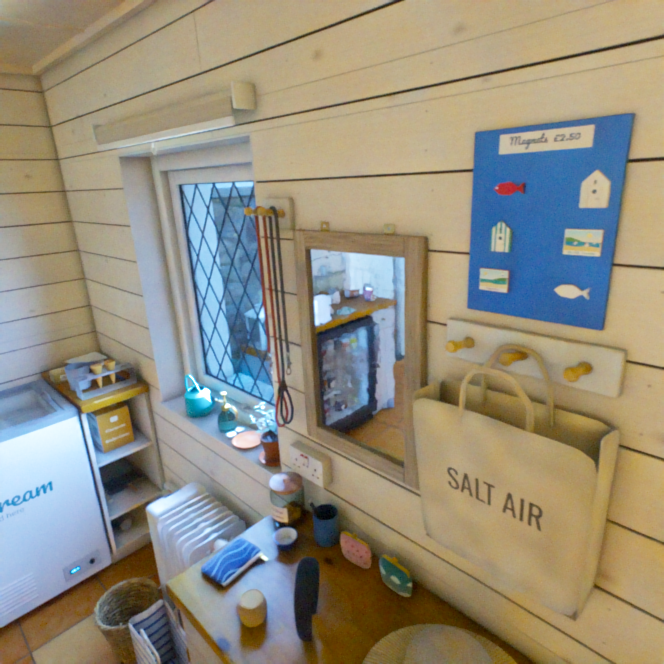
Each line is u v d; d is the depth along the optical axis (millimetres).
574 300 776
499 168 809
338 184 1089
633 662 876
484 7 771
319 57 1036
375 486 1269
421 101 890
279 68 1130
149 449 2451
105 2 1491
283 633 1121
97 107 1898
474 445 869
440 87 856
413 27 865
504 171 804
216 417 2043
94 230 2272
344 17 964
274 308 1391
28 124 2265
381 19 907
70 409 2098
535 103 751
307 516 1500
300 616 1034
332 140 1068
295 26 1062
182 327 2158
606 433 777
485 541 931
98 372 2174
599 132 693
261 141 1242
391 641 1040
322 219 1155
